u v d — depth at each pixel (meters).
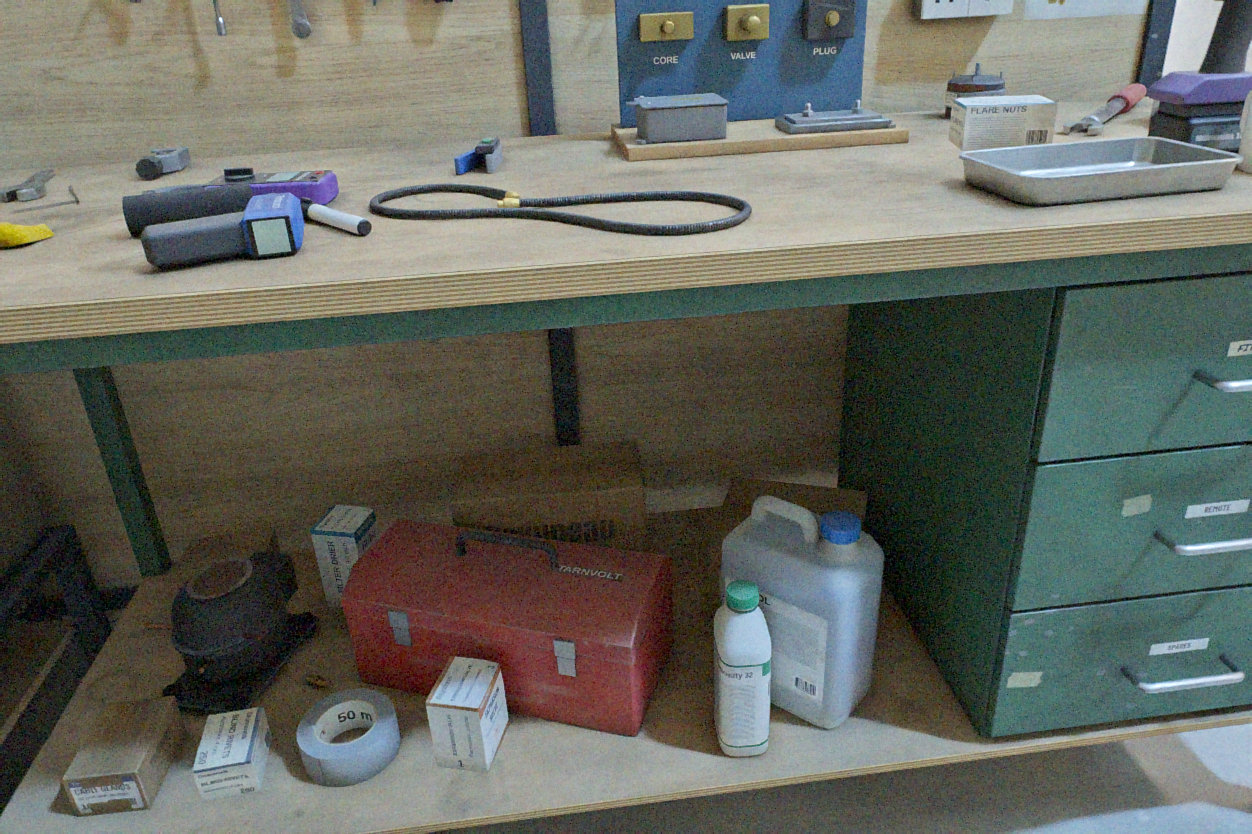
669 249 0.808
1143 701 1.154
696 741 1.187
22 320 0.748
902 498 1.360
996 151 0.991
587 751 1.180
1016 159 0.998
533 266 0.783
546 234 0.874
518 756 1.178
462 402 1.636
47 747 1.228
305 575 1.560
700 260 0.796
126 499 1.511
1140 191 0.893
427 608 1.214
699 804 1.357
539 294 0.792
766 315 1.635
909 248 0.815
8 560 1.436
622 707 1.179
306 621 1.400
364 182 1.141
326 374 1.582
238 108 1.384
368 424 1.632
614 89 1.438
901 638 1.349
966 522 1.154
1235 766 1.377
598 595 1.183
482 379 1.621
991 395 1.059
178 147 1.323
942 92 1.503
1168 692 1.152
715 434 1.727
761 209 0.925
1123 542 1.038
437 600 1.217
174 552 1.695
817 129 1.214
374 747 1.144
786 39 1.298
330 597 1.469
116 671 1.360
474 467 1.488
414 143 1.437
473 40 1.383
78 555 1.588
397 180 1.143
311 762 1.136
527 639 1.177
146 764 1.125
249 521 1.686
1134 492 1.009
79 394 1.544
